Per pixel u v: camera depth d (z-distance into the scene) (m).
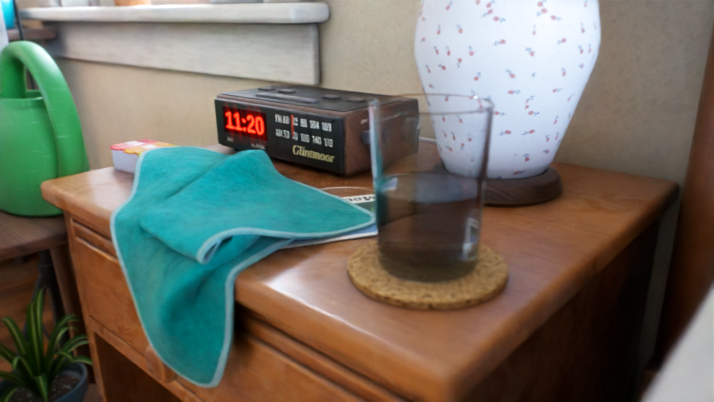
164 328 0.375
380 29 0.745
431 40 0.445
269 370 0.372
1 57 0.631
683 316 0.486
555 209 0.460
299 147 0.571
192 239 0.362
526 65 0.414
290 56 0.848
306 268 0.363
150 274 0.400
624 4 0.543
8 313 1.544
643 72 0.546
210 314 0.375
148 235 0.410
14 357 0.698
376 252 0.371
